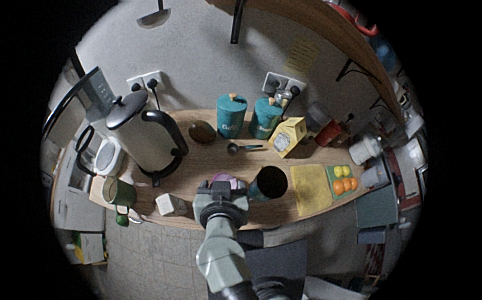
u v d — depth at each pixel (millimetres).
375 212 726
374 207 775
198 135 322
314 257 868
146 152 211
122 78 225
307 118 339
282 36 183
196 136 324
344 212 1170
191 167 336
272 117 308
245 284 60
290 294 225
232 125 334
